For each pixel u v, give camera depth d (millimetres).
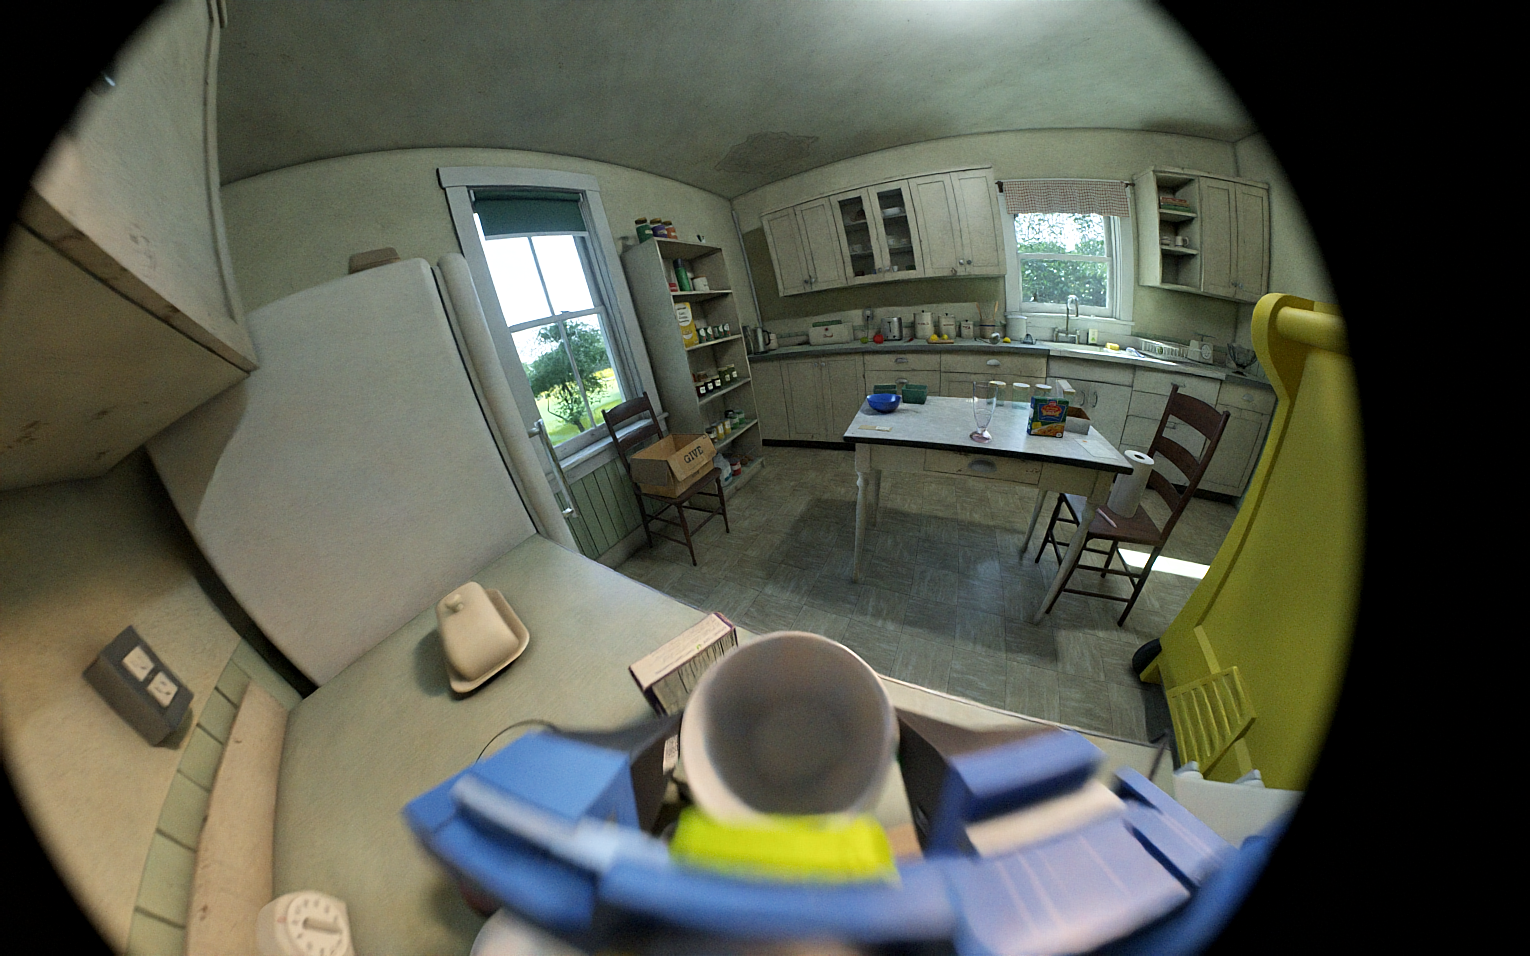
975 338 1558
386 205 753
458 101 583
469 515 564
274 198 415
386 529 450
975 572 1118
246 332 206
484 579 530
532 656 347
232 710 181
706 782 100
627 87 788
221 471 230
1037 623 764
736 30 483
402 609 478
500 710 283
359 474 406
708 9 383
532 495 667
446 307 470
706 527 2152
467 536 566
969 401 1024
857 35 407
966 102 586
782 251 2176
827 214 1766
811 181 1844
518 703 289
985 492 1528
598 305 1776
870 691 97
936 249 1424
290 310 267
